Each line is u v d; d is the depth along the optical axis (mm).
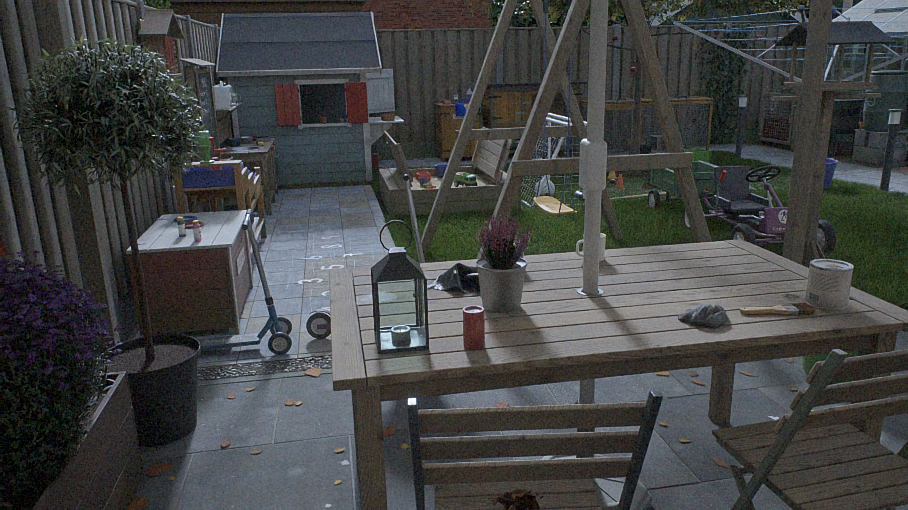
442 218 6369
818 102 3368
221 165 4504
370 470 1748
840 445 1808
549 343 1796
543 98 3537
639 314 1979
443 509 1587
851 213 6093
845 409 1570
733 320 1922
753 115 11224
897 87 8719
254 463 2622
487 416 1272
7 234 2509
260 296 4459
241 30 8107
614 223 5455
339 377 1630
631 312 1996
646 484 2442
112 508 2200
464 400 3066
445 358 1720
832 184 7704
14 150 2614
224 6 11038
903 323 1887
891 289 4297
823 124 4146
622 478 2360
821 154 4197
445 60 10116
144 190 4390
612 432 1336
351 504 2369
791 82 4146
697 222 3889
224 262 3741
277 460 2638
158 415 2707
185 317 3780
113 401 2282
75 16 3375
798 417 1501
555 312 2012
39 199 2805
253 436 2811
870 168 8664
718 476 2481
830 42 3818
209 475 2552
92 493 2040
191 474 2561
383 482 1764
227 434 2831
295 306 4266
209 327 3819
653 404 1229
